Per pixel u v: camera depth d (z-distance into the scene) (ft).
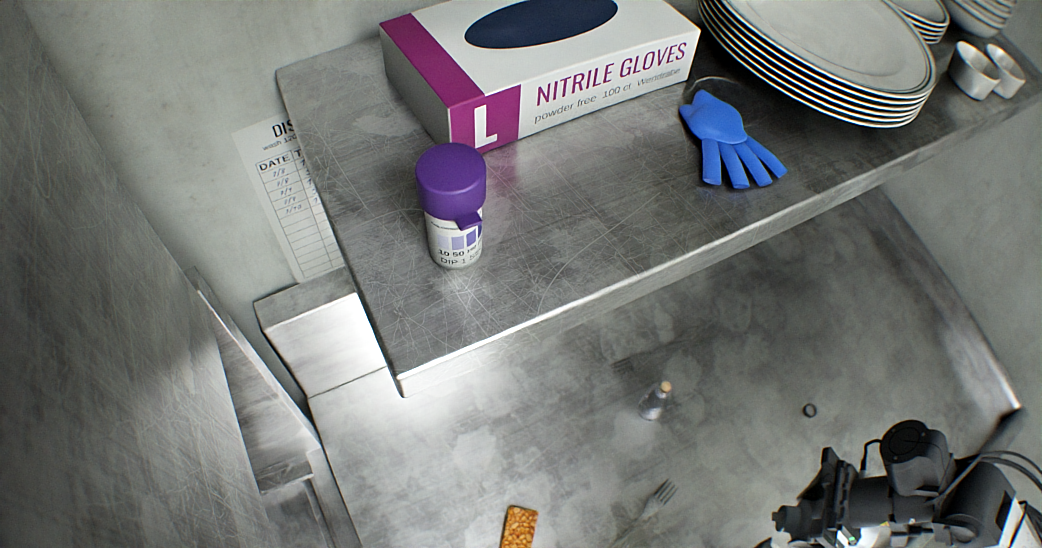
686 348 3.172
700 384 3.067
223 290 2.408
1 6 0.637
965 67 1.623
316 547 3.041
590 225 1.350
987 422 2.821
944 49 1.850
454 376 1.280
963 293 3.144
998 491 1.288
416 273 1.295
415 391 1.258
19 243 0.611
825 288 3.342
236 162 1.906
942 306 3.203
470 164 1.089
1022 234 2.497
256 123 1.759
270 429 2.533
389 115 1.539
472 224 1.108
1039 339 2.533
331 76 1.632
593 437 2.947
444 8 1.481
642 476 2.838
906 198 3.422
